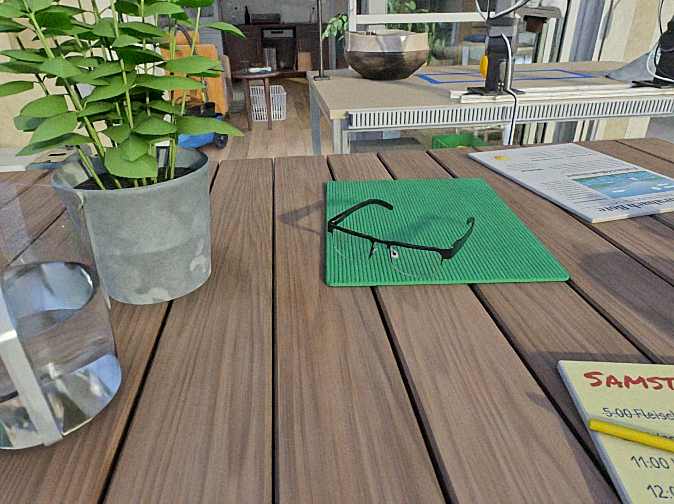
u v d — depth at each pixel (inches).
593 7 94.96
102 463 11.22
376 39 65.02
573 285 18.13
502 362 14.16
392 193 26.71
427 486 10.54
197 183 16.41
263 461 11.20
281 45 283.32
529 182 27.75
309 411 12.56
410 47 65.49
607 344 14.82
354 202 25.58
